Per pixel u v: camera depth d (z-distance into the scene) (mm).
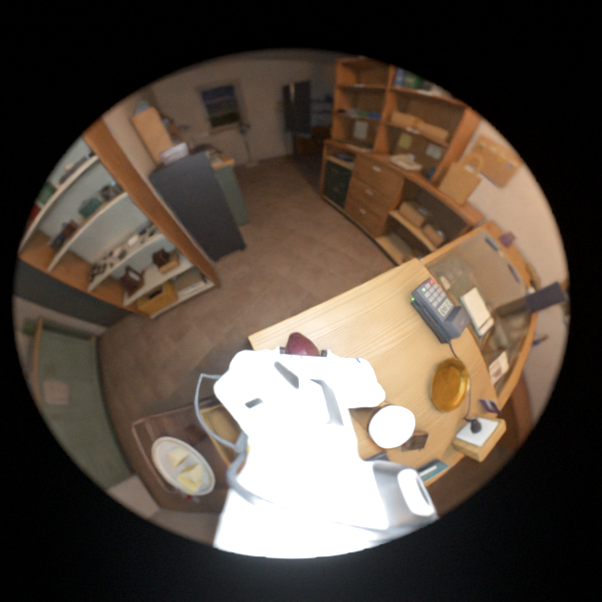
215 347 1236
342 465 58
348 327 340
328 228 1691
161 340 1276
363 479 51
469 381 247
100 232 589
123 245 743
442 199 637
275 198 2012
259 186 2220
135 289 989
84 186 306
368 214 1369
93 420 650
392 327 332
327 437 76
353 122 916
